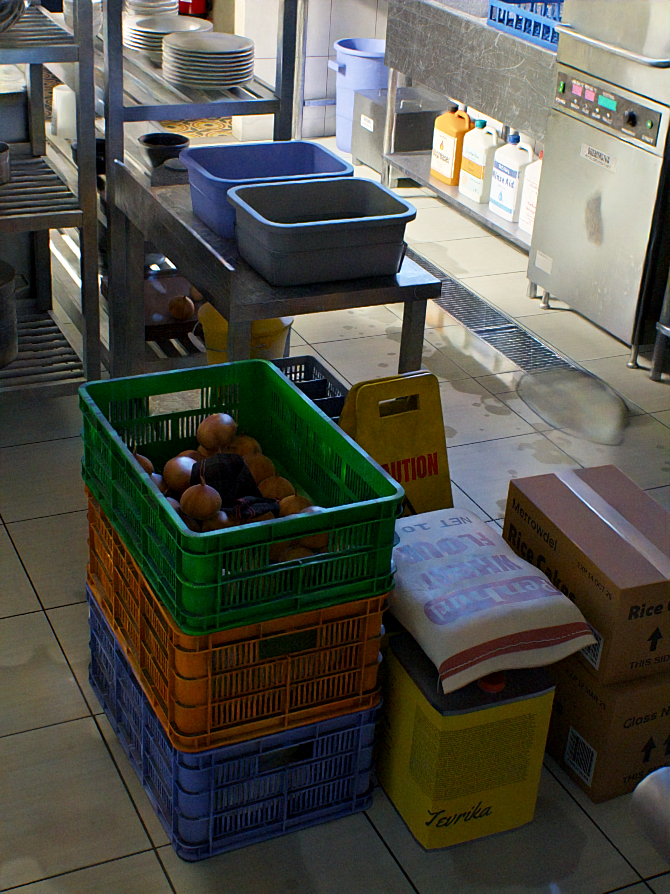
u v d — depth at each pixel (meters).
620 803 2.634
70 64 3.673
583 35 4.277
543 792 2.648
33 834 2.466
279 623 2.274
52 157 4.230
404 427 2.881
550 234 4.711
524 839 2.531
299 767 2.439
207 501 2.360
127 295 3.575
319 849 2.476
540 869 2.466
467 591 2.437
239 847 2.460
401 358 3.128
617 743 2.565
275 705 2.357
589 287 4.549
